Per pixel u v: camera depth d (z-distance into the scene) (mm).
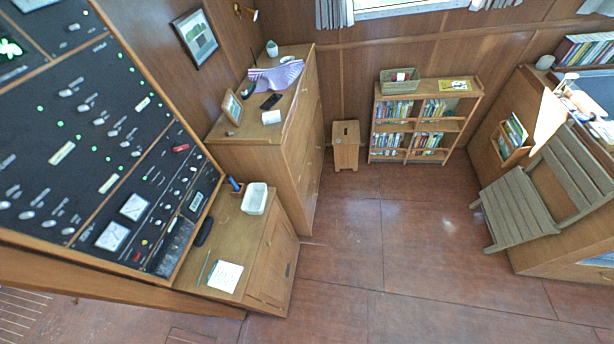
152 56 799
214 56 1140
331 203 2059
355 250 1749
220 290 875
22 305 1940
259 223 1037
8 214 435
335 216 1967
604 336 1223
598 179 929
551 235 1216
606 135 1005
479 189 1896
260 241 991
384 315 1452
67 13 509
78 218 546
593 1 1200
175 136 828
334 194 2116
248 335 1511
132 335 1636
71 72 521
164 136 781
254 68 1397
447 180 2003
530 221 1260
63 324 1774
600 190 984
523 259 1406
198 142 942
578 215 1038
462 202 1849
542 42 1408
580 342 1224
